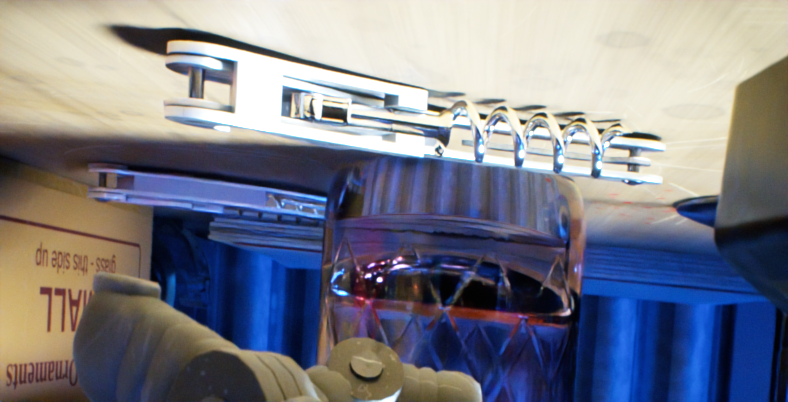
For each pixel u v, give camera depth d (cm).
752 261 11.1
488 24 16.0
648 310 98.7
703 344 96.9
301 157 33.1
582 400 99.9
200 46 18.2
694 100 19.7
